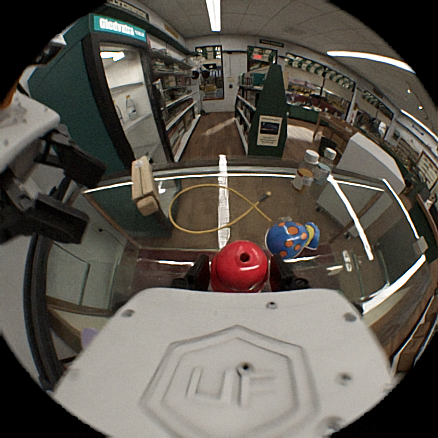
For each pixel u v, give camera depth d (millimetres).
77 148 67
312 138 2760
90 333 83
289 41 1439
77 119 320
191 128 2788
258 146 1758
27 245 250
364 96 2579
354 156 702
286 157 2079
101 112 351
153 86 616
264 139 1658
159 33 666
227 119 3482
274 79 956
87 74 168
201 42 1912
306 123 3702
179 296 52
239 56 2380
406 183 1194
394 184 457
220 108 4145
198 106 4065
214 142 2457
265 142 1694
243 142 2164
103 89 264
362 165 674
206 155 2156
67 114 270
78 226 58
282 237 178
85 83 197
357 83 1737
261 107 1287
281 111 1290
